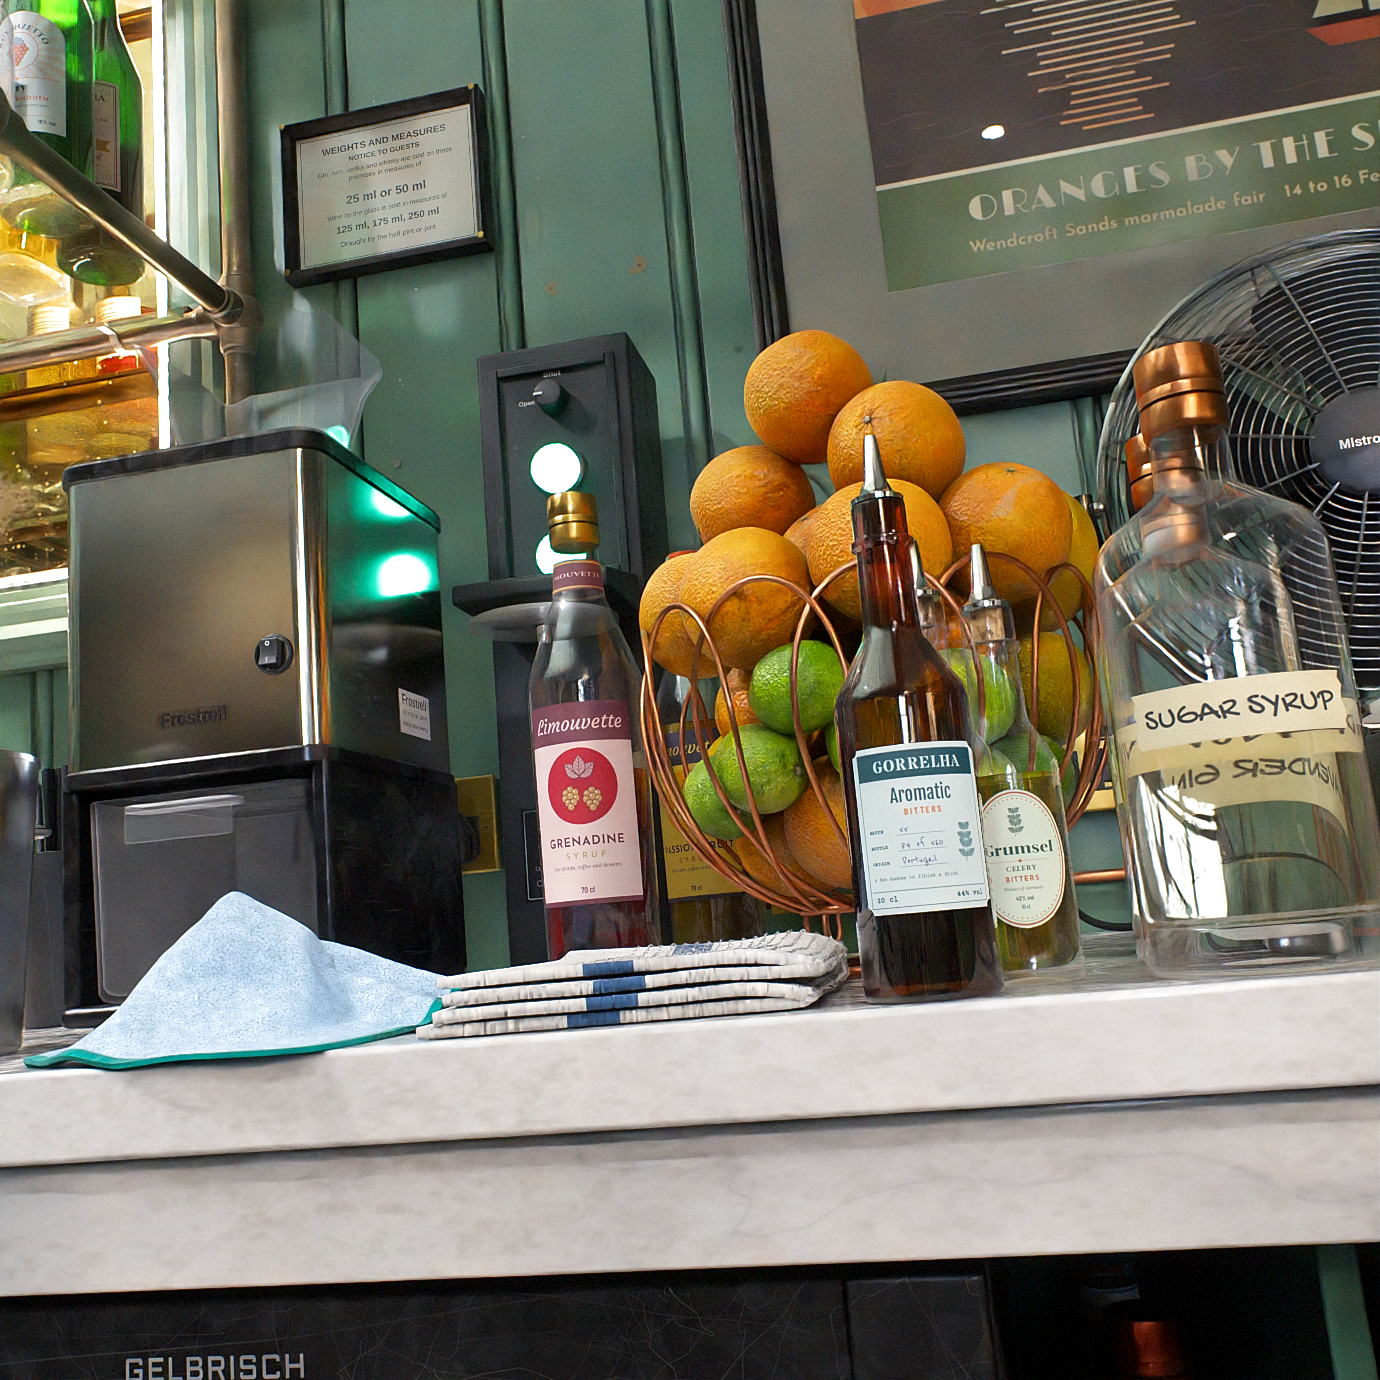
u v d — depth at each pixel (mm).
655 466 1157
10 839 675
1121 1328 522
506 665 1080
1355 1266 449
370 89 1358
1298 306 915
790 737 684
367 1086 483
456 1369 493
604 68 1306
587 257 1278
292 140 1350
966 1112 451
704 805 724
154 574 822
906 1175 451
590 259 1277
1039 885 501
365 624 857
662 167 1283
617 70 1303
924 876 463
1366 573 873
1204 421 493
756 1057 456
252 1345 510
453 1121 474
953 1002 450
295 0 1395
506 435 1112
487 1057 475
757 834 753
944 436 701
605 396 1099
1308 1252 462
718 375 1232
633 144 1287
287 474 813
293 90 1378
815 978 556
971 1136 449
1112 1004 435
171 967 567
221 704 798
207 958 569
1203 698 450
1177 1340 517
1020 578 685
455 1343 495
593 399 1101
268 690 793
